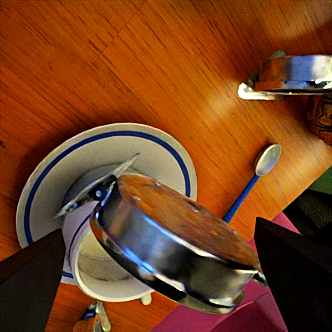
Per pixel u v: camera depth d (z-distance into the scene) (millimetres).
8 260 134
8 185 299
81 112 285
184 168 327
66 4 242
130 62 276
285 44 311
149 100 298
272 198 411
